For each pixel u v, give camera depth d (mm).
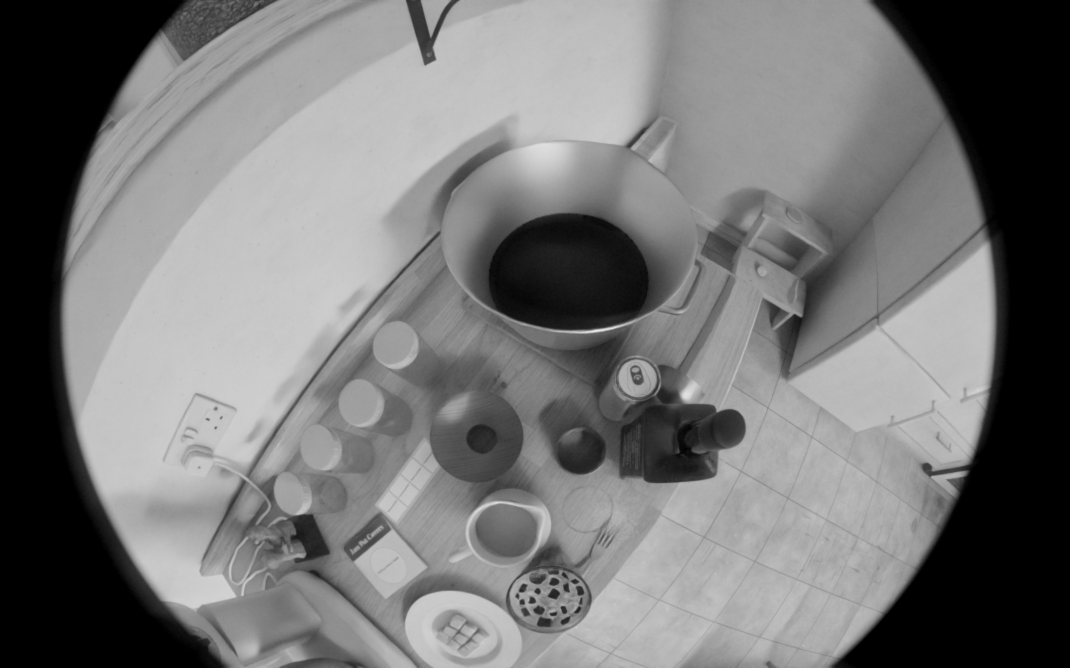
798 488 1055
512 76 514
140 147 61
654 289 476
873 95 547
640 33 768
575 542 402
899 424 734
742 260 1329
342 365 508
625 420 477
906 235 603
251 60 87
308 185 336
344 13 223
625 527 404
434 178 523
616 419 457
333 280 453
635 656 816
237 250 288
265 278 343
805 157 987
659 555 1043
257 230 302
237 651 140
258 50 86
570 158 507
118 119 91
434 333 568
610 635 888
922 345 546
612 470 446
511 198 539
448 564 395
